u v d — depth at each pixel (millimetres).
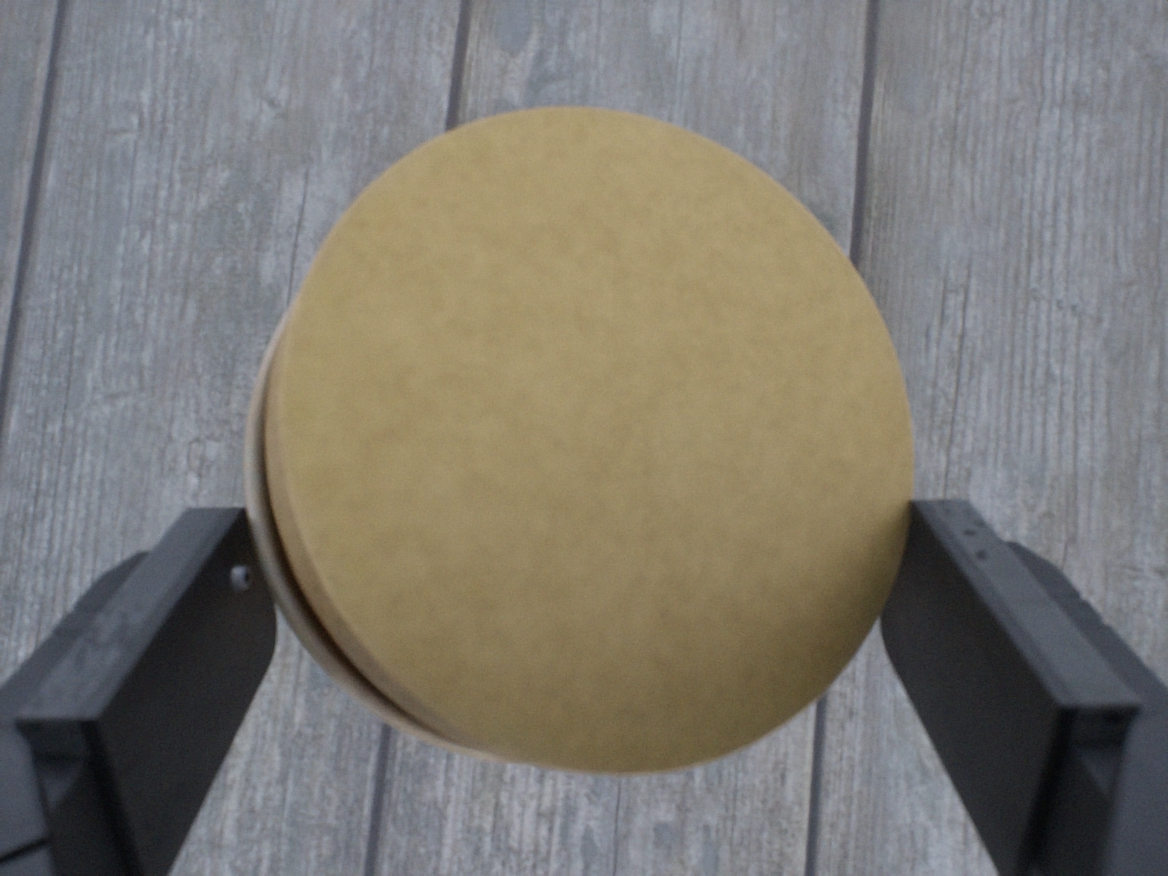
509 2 182
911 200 180
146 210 178
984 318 178
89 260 177
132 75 180
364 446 80
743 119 181
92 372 175
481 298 87
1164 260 180
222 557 94
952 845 169
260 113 180
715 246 99
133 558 98
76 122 179
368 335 82
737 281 98
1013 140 181
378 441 81
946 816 170
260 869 167
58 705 71
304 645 98
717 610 89
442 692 78
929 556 96
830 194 180
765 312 99
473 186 90
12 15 181
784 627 92
